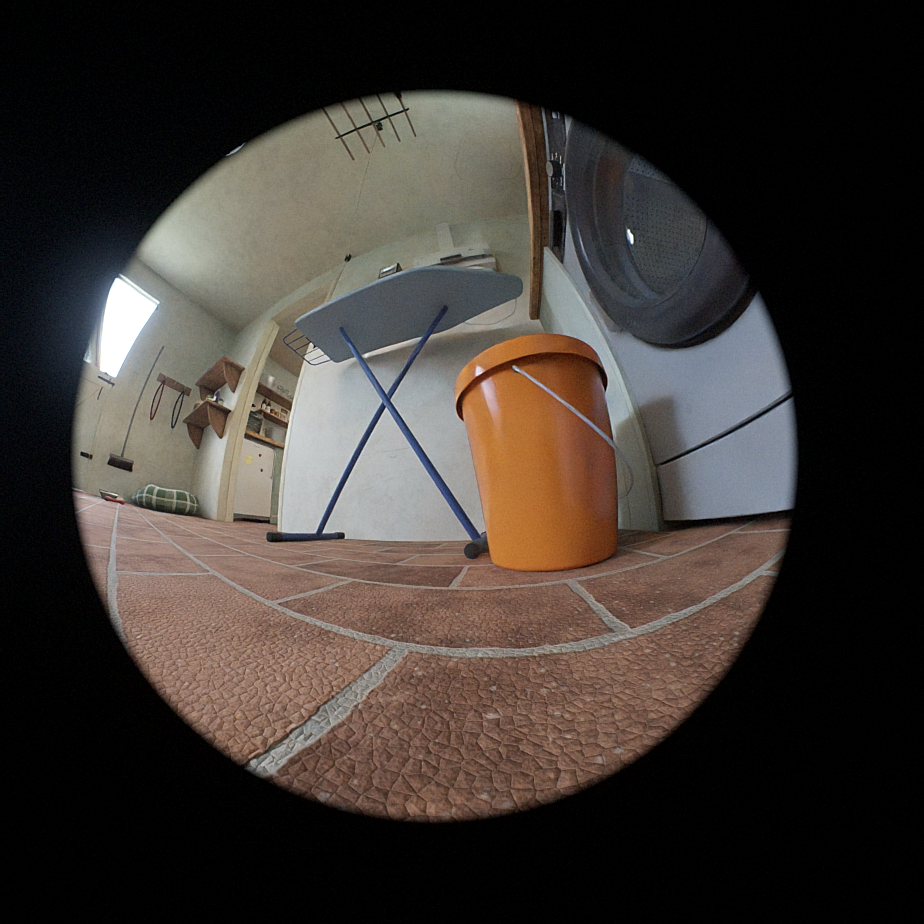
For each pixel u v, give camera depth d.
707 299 0.090
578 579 0.168
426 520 0.772
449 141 0.609
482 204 1.123
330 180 0.808
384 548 0.550
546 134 0.147
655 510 0.286
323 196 0.925
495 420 0.272
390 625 0.119
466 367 0.306
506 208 1.133
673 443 0.241
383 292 0.705
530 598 0.149
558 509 0.216
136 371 0.867
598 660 0.056
